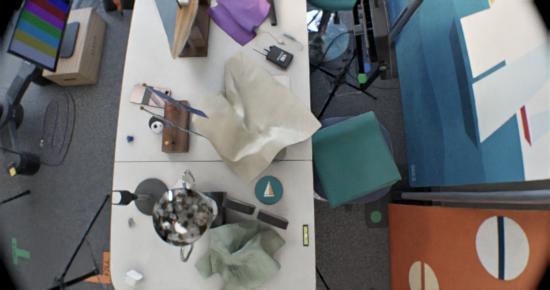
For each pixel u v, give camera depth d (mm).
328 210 1592
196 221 568
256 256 767
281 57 916
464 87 944
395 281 1463
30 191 1601
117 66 1747
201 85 920
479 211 941
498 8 731
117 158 877
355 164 1068
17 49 1172
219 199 797
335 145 1075
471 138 915
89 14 1599
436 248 1161
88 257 1536
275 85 914
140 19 966
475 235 951
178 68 931
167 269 818
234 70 922
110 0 1704
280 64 913
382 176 1060
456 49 975
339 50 1748
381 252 1550
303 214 848
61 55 1535
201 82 922
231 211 850
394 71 1736
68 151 1648
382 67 843
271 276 775
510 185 1000
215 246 767
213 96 807
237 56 937
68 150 1649
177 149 847
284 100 904
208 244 832
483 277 890
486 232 901
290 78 925
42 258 1528
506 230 816
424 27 1194
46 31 1351
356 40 1085
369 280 1523
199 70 930
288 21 963
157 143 886
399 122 1683
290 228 841
